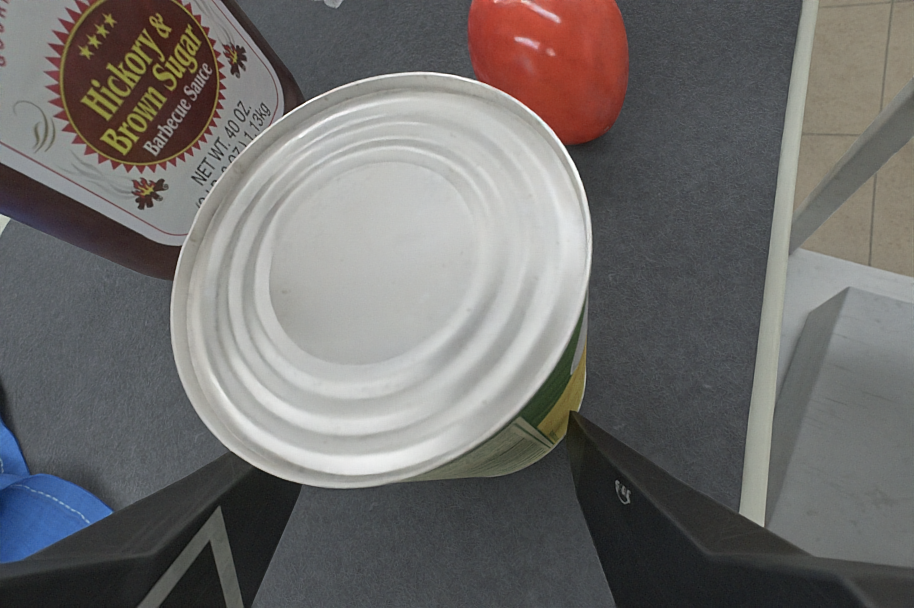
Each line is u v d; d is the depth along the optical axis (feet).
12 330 0.771
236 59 0.568
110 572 0.192
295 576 0.531
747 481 0.467
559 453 0.510
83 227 0.504
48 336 0.746
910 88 1.339
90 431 0.661
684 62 0.632
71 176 0.465
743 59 0.612
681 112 0.609
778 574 0.186
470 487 0.521
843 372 1.700
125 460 0.627
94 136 0.463
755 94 0.592
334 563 0.526
